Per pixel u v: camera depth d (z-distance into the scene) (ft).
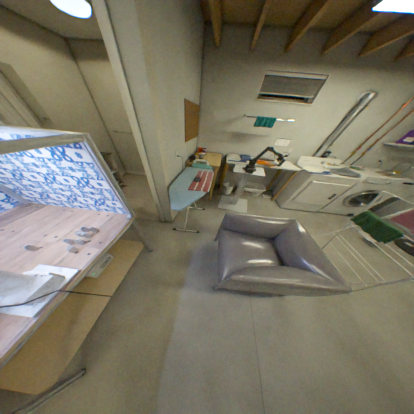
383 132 6.251
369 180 5.865
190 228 5.914
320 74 5.092
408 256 5.567
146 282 3.893
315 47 4.581
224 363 2.720
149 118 2.735
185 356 2.756
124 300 3.482
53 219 2.724
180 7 2.774
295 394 2.475
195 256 4.749
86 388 2.351
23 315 1.443
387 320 3.582
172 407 2.265
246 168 5.802
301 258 2.924
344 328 3.362
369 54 4.555
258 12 3.872
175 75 3.225
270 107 6.042
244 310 3.510
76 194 2.630
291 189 7.226
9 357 1.308
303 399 2.436
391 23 3.765
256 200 8.527
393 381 2.701
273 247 3.724
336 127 6.328
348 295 4.046
